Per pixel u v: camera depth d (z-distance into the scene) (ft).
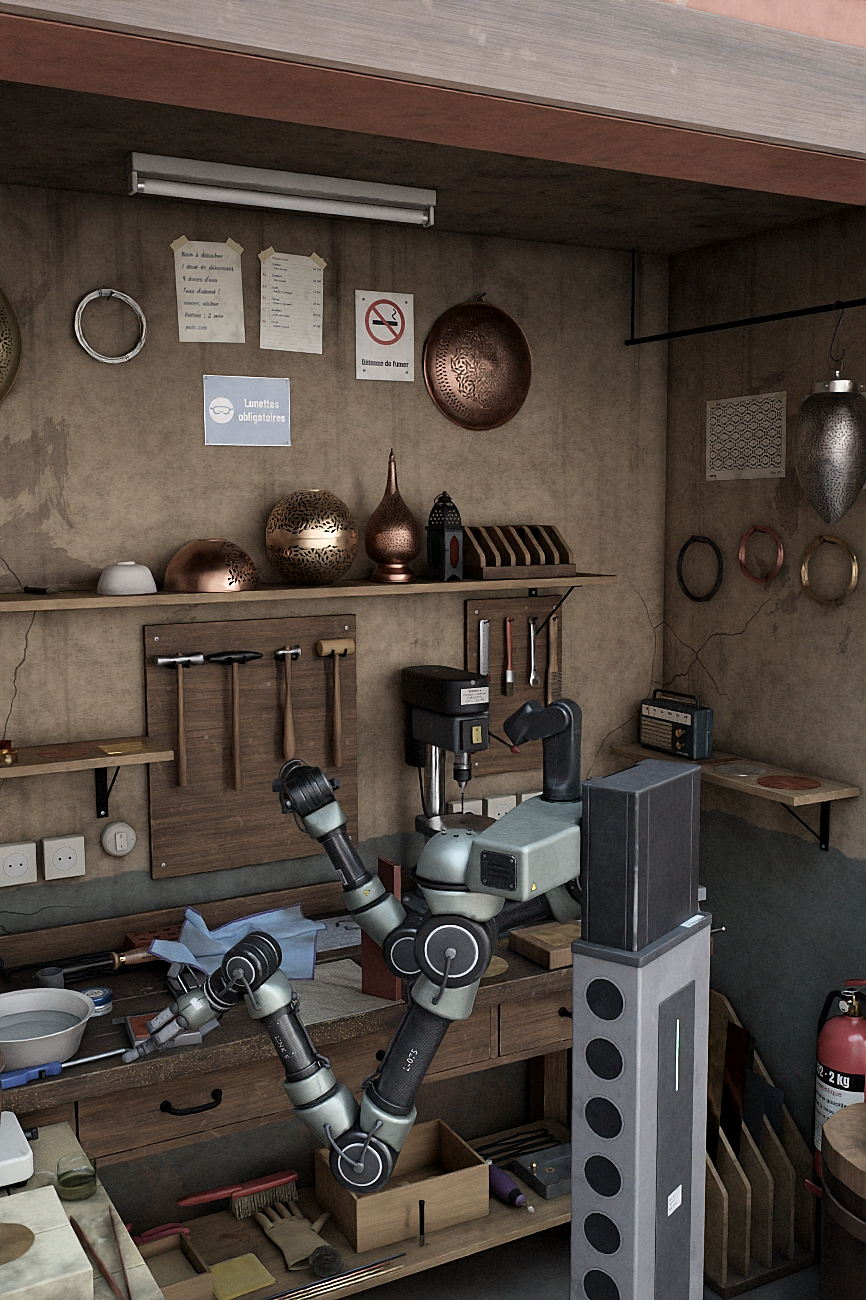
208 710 9.263
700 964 6.667
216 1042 7.528
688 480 10.877
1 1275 5.258
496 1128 10.949
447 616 10.218
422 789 9.909
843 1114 8.387
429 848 6.197
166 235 8.837
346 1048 8.078
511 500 10.400
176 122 6.964
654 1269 6.453
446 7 4.806
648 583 11.162
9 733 8.657
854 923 9.535
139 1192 9.435
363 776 9.994
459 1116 10.751
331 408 9.558
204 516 9.166
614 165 5.999
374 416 9.735
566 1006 8.892
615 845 6.177
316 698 9.669
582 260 10.503
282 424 9.376
